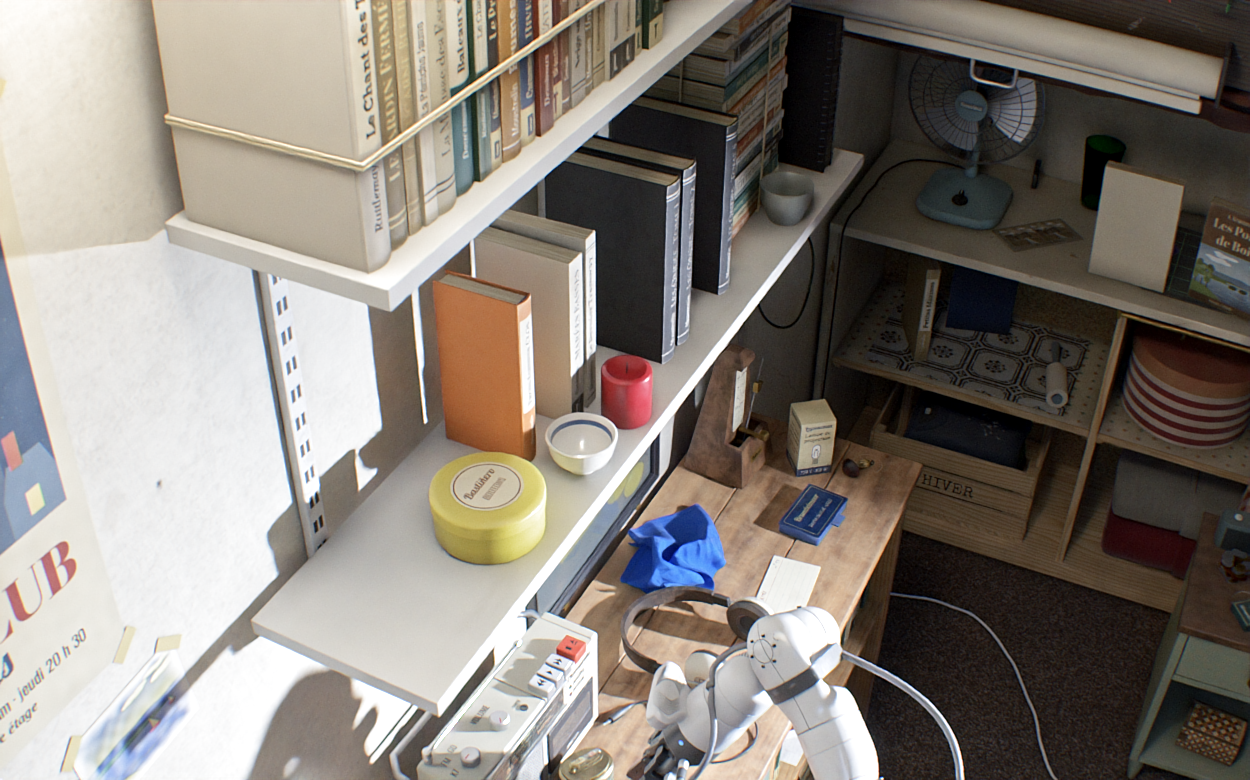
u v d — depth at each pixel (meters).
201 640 1.226
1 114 0.849
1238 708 2.680
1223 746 2.540
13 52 0.843
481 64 1.016
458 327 1.396
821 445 2.270
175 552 1.159
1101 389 2.821
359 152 0.905
